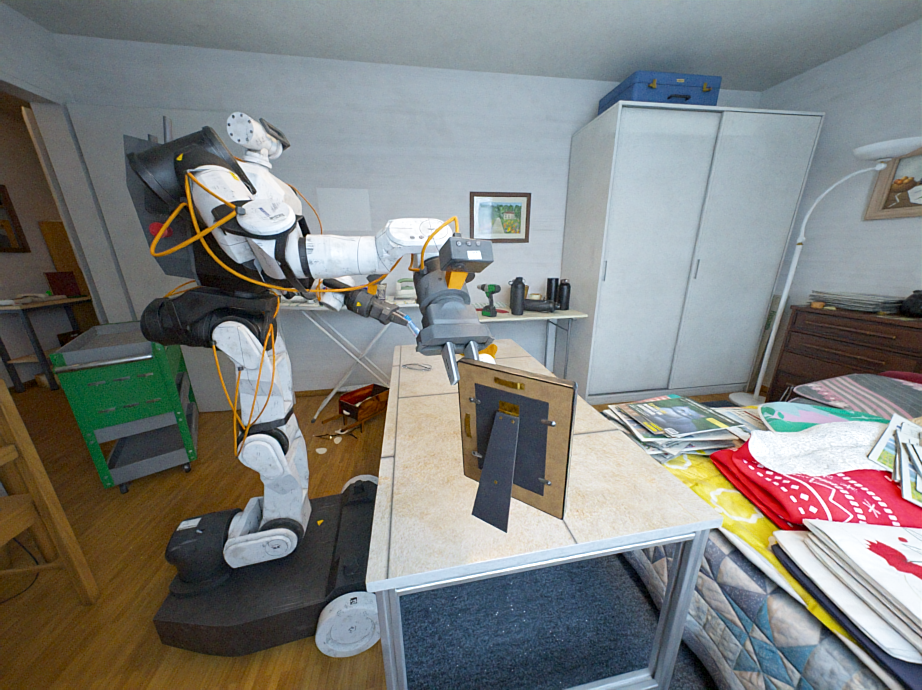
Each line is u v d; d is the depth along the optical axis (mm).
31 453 952
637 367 2445
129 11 1656
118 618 1070
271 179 733
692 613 872
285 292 1120
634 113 1914
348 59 2058
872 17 1766
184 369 2172
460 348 494
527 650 963
